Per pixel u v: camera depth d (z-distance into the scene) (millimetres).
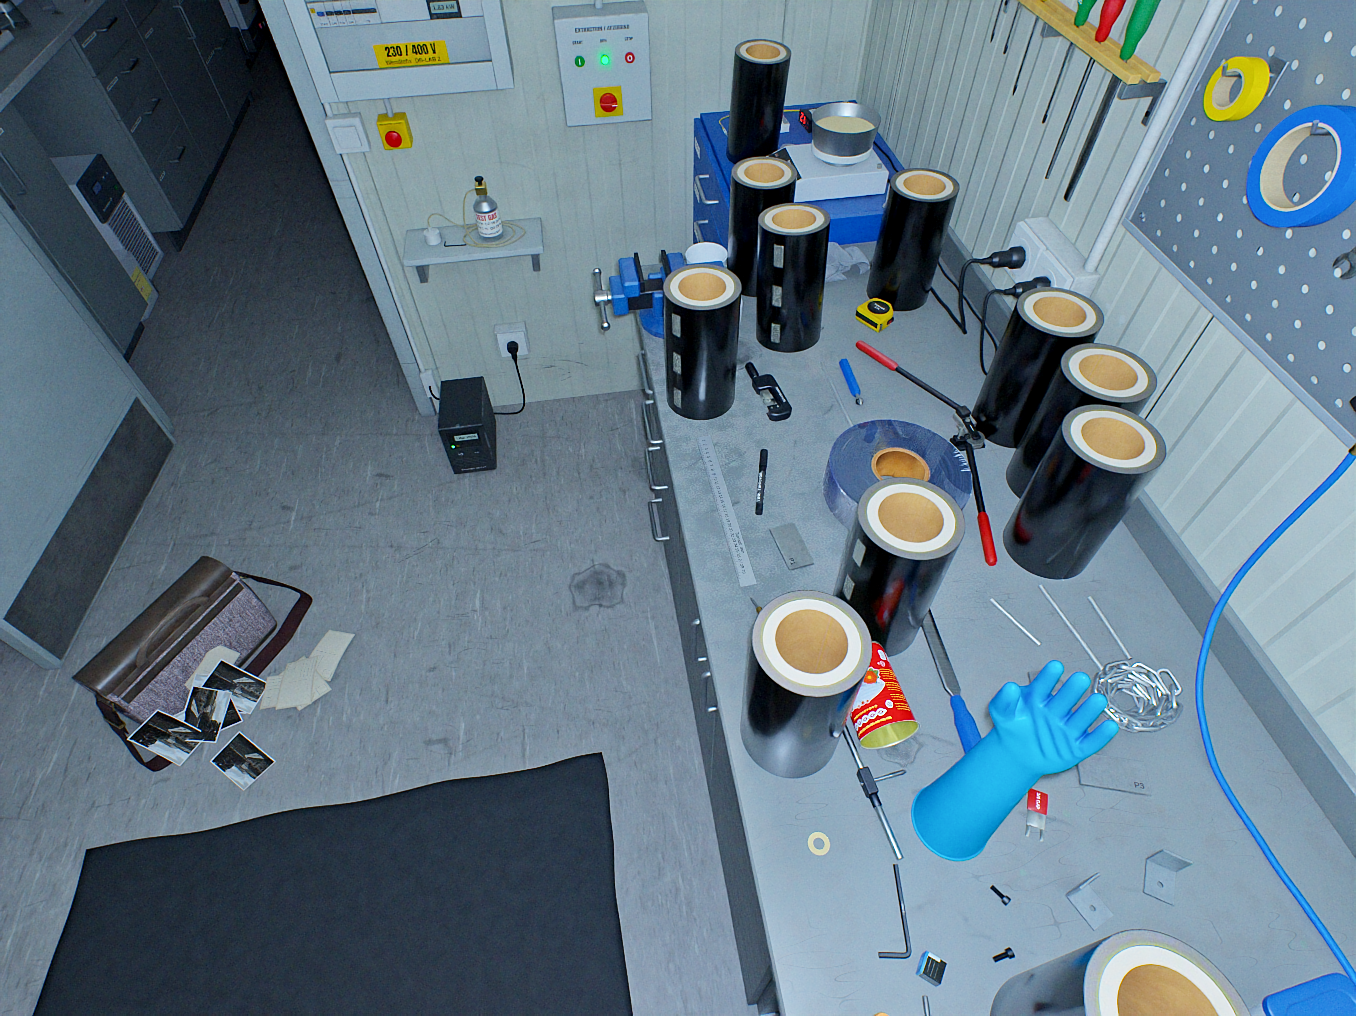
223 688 1917
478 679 1988
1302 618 899
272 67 4627
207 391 2733
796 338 1395
